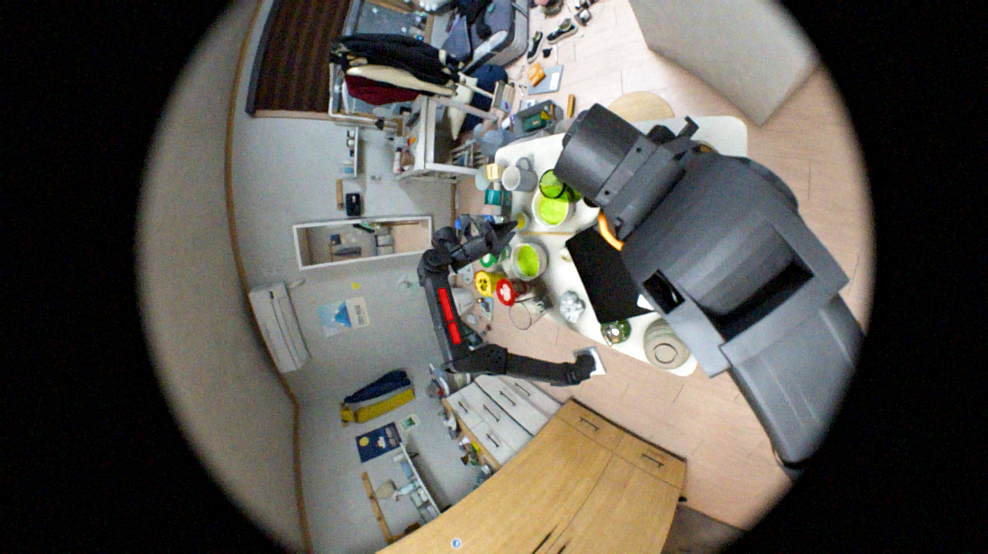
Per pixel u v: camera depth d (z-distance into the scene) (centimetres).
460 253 49.1
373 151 167.4
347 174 155.9
